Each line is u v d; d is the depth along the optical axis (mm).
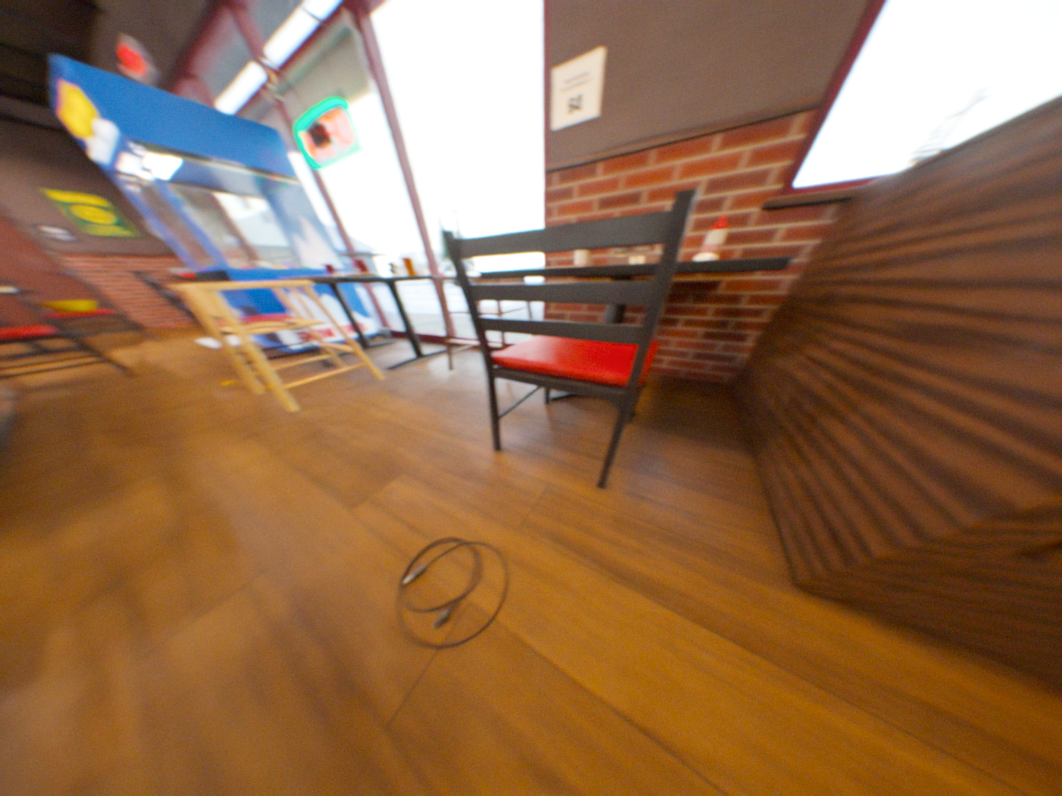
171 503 714
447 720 349
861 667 381
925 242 468
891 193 609
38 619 472
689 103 844
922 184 525
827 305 704
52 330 1466
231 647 426
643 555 542
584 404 1169
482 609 463
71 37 1770
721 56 764
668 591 480
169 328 3751
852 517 417
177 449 951
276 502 705
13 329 1477
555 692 369
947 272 408
